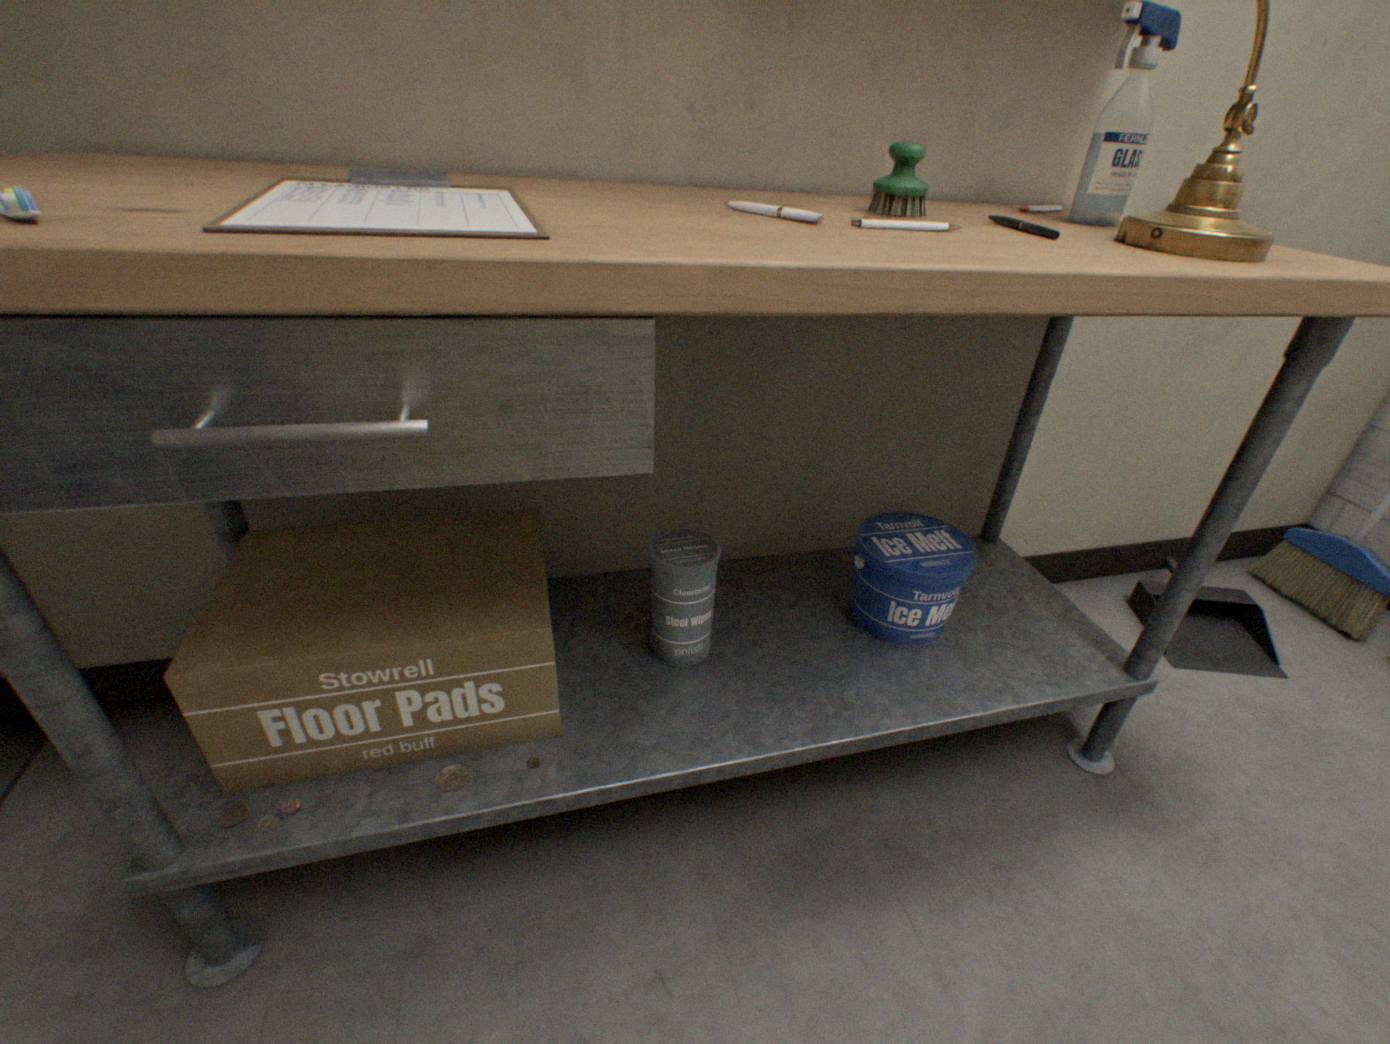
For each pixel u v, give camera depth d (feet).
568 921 3.077
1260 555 6.406
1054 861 3.523
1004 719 3.479
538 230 1.784
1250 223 4.334
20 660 1.878
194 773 2.766
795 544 4.688
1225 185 2.443
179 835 2.488
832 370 4.037
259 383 1.594
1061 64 3.464
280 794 2.716
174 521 3.421
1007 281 1.977
